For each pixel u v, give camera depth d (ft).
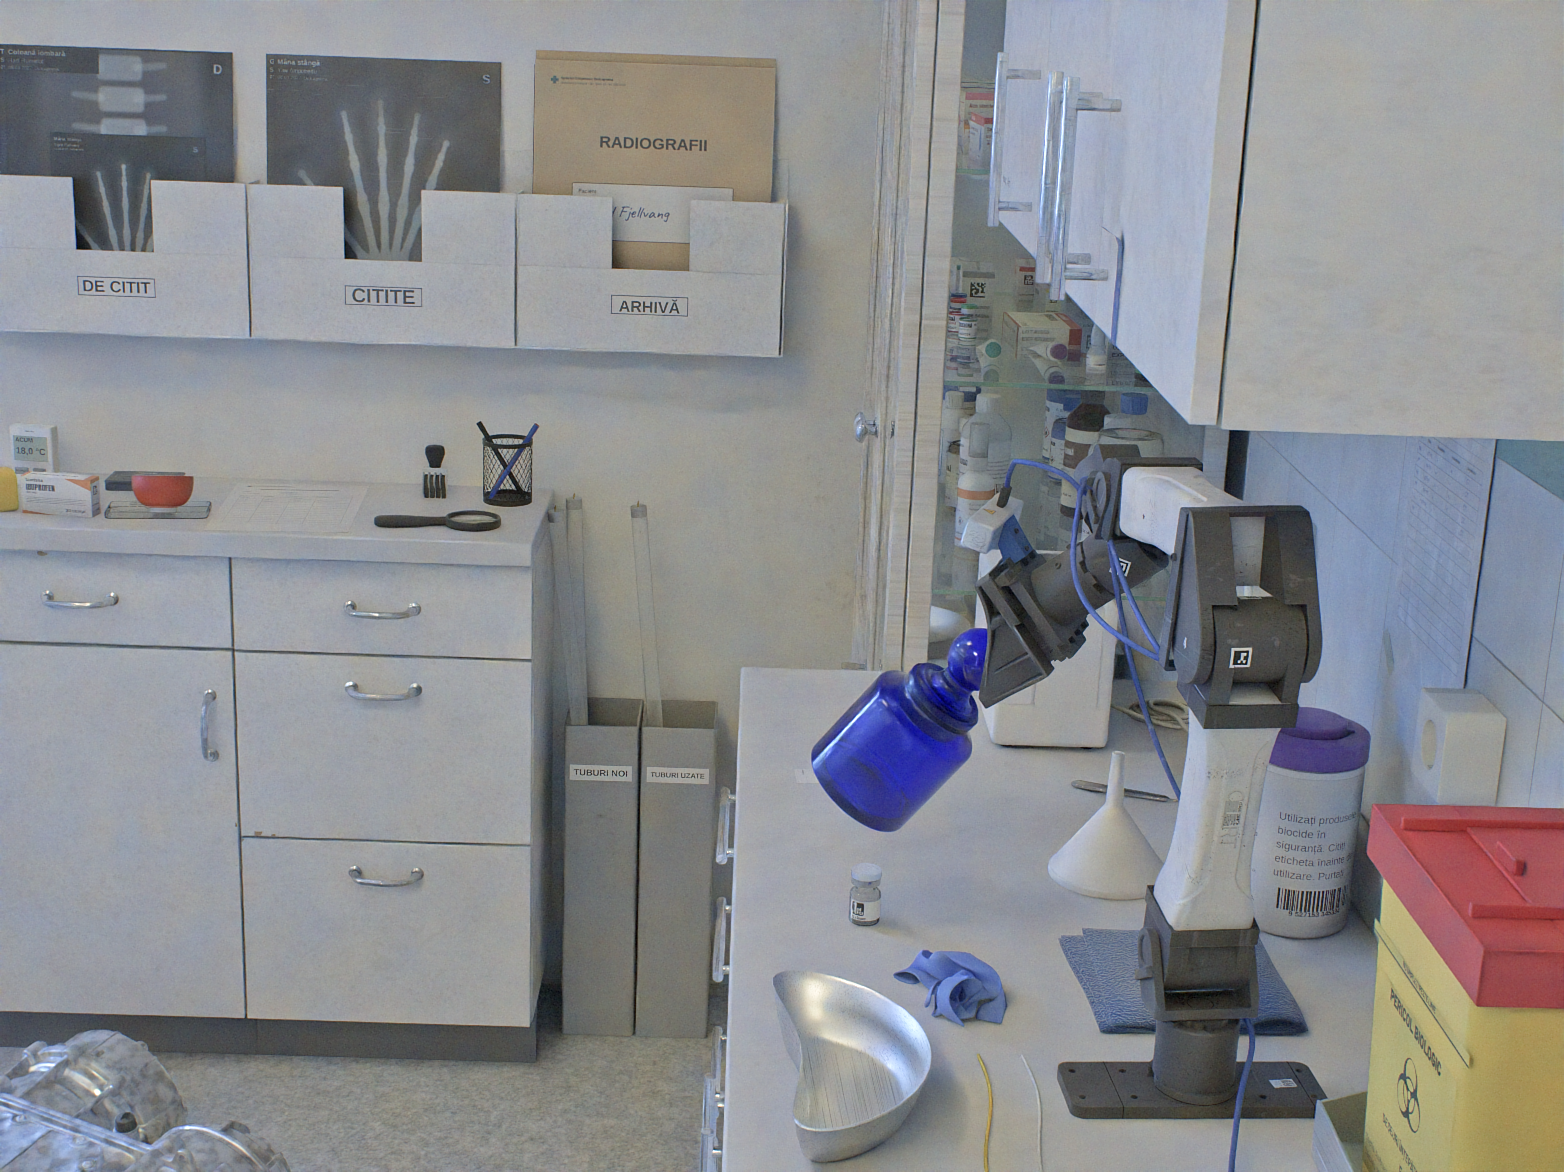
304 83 10.865
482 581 10.485
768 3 10.787
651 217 10.967
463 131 10.914
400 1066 11.375
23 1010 11.105
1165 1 4.776
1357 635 6.835
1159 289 4.734
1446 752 5.491
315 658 10.588
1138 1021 5.746
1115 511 5.675
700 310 10.965
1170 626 5.087
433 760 10.739
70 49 10.825
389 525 10.525
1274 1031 5.772
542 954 11.671
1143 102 5.010
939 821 7.145
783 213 10.832
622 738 11.298
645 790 11.379
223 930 10.988
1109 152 5.474
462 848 10.871
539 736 11.079
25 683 10.615
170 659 10.585
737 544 11.561
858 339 11.258
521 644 10.575
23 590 10.484
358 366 11.282
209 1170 8.900
